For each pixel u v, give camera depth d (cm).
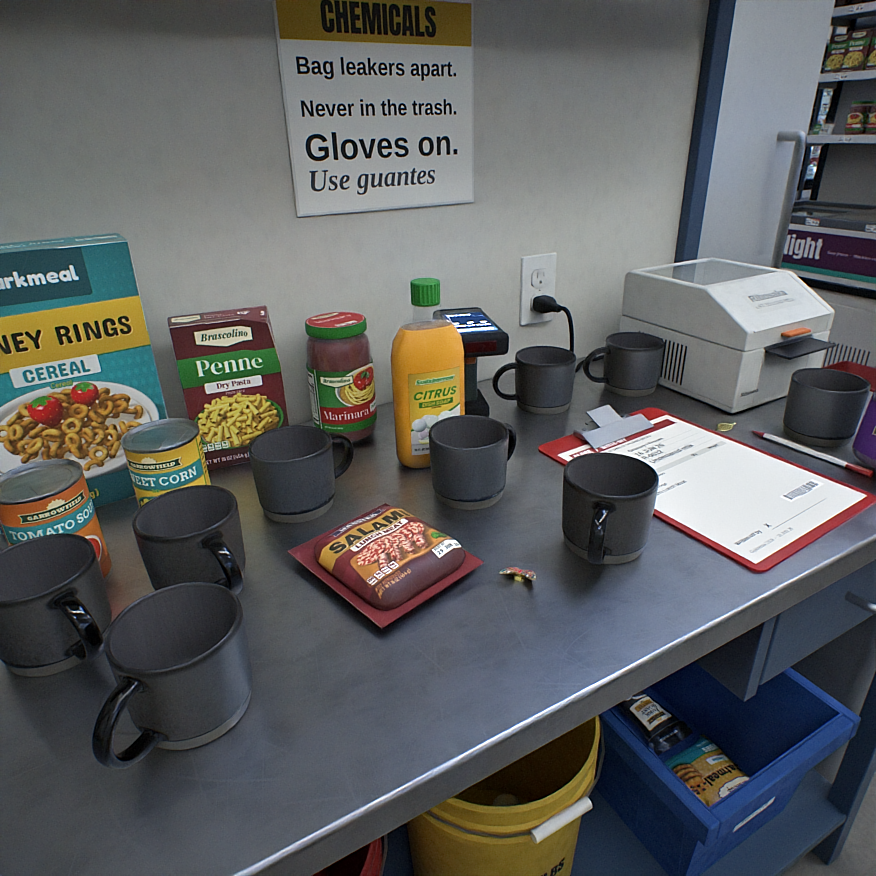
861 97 355.4
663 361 100.0
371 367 83.5
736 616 54.8
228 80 71.8
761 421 89.2
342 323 79.9
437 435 72.8
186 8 67.4
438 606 56.2
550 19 88.2
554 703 46.5
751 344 87.3
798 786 118.9
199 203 75.0
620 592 57.4
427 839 88.6
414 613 55.5
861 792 111.7
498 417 92.6
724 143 140.9
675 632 52.7
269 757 43.0
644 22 95.8
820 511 67.8
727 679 71.6
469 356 80.2
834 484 72.8
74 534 53.6
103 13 64.2
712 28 100.9
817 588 61.2
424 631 53.5
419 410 75.1
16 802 40.5
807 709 107.7
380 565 56.2
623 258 111.6
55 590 47.5
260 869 36.7
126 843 38.0
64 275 62.7
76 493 56.1
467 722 45.2
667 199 111.5
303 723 45.4
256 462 66.0
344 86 77.8
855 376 82.8
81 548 53.8
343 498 73.2
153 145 70.5
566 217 102.2
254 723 45.5
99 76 65.9
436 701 46.9
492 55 86.0
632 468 64.0
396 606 54.4
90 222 70.3
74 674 50.1
